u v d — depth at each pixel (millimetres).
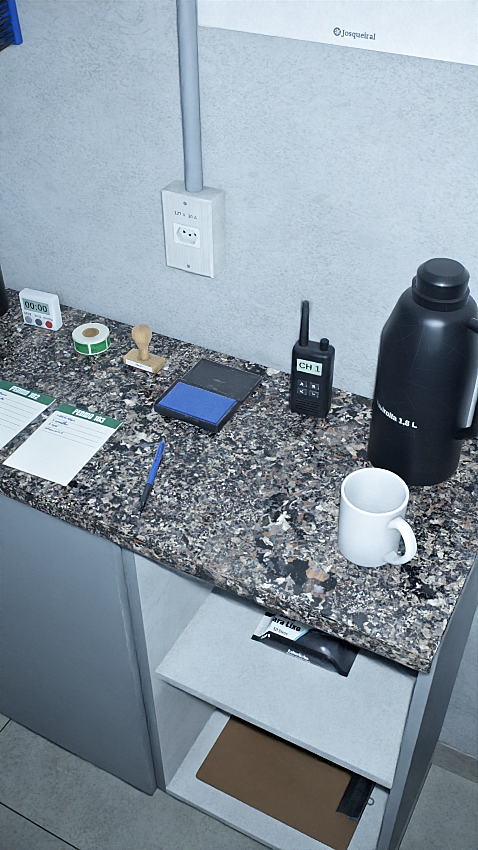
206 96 1109
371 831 1536
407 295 1005
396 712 1304
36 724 1682
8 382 1305
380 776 1224
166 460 1166
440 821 1665
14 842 1639
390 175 1049
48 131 1274
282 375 1315
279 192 1141
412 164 1027
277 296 1247
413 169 1030
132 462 1163
